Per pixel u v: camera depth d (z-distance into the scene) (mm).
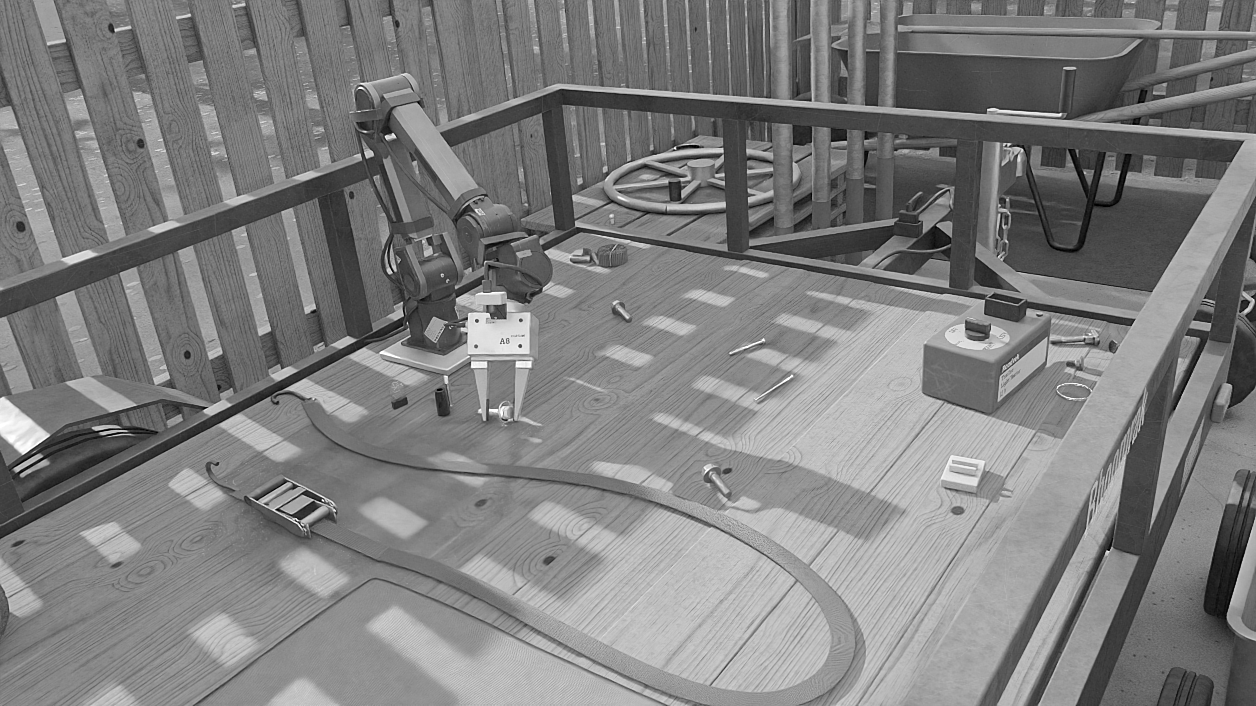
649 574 1202
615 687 1040
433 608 1164
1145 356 930
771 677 1040
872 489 1314
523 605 1158
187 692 1085
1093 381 1515
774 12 2377
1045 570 684
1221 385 1551
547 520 1311
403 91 1603
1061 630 1071
